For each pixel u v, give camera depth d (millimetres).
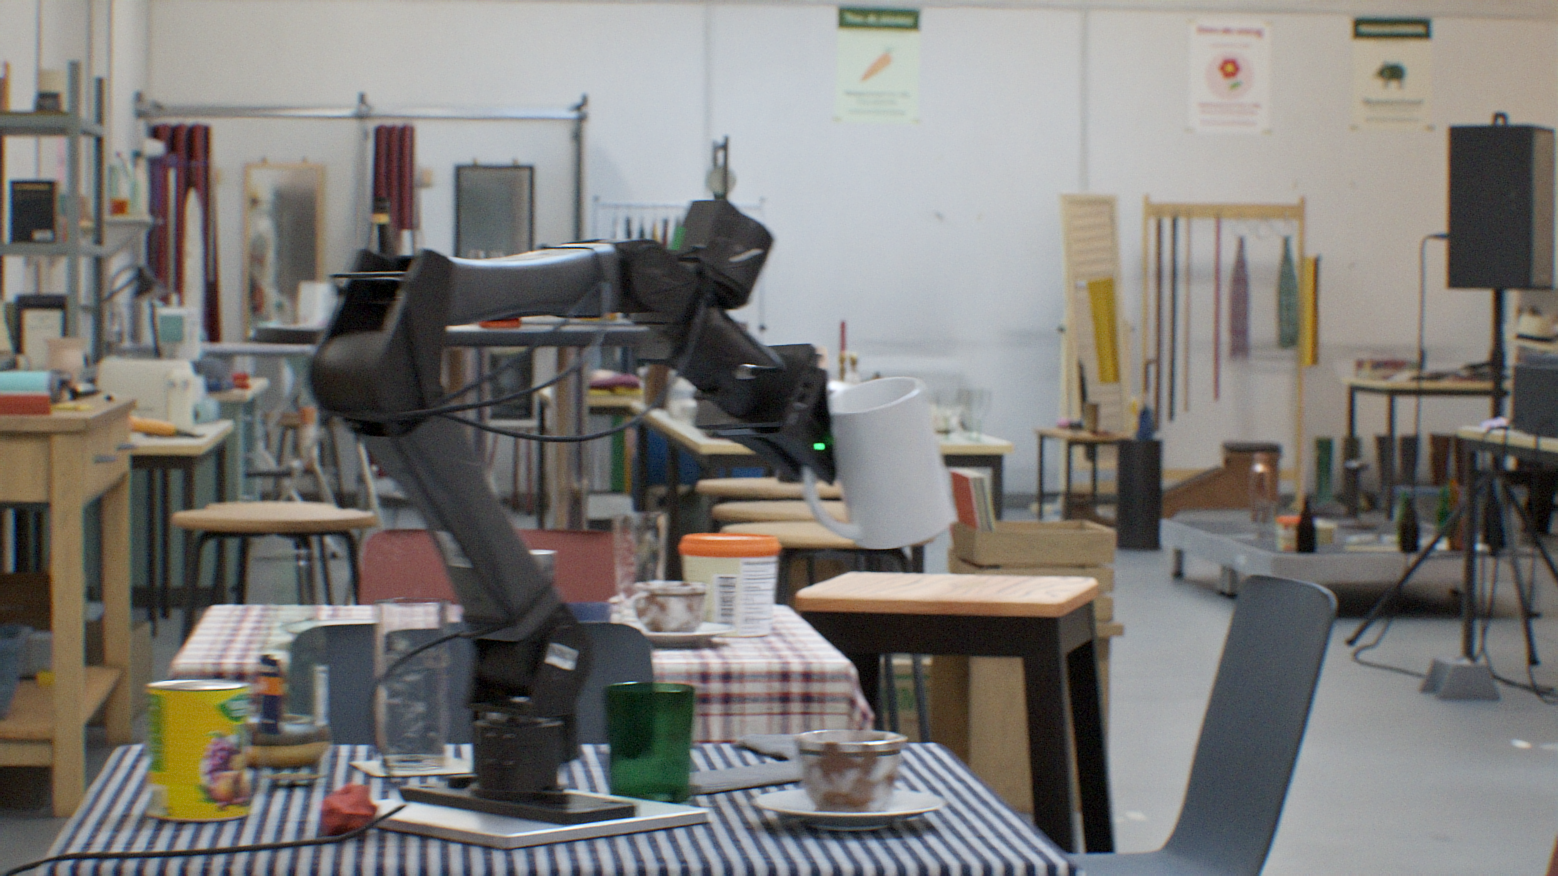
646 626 4273
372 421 2769
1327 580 13099
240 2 19036
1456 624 12956
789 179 19351
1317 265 19174
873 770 2831
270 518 6222
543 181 19230
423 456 2747
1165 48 19506
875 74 19366
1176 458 19616
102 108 11980
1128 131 19509
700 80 19282
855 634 5297
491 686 2874
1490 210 11771
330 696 3871
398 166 18186
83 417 8008
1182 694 10695
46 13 13871
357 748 3314
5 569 12628
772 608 4424
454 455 2766
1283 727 4437
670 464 11290
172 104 19028
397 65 19129
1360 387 17099
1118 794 8581
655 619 4261
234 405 13197
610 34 19226
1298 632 4485
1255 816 4460
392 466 2776
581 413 7003
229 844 2736
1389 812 8292
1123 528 16557
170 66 19018
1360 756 9289
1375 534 14257
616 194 19269
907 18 19368
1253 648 4619
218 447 10616
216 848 2685
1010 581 5509
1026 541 8197
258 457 14845
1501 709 10333
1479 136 11782
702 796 3026
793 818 2840
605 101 19241
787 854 2721
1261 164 19585
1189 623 12952
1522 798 8520
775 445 3056
